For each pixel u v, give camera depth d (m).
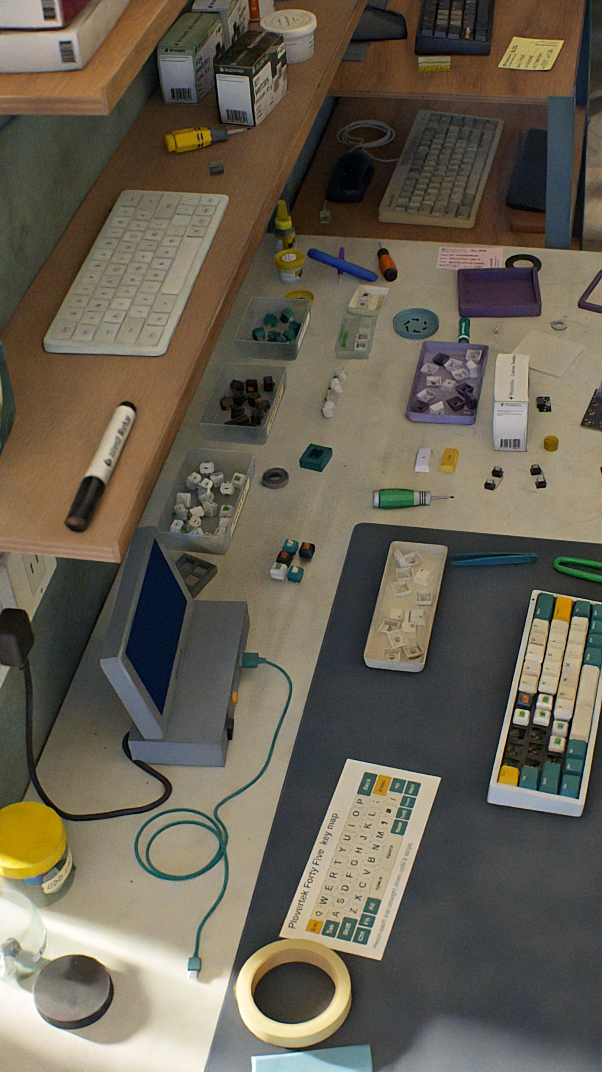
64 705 1.494
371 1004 1.219
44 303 1.300
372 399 1.825
